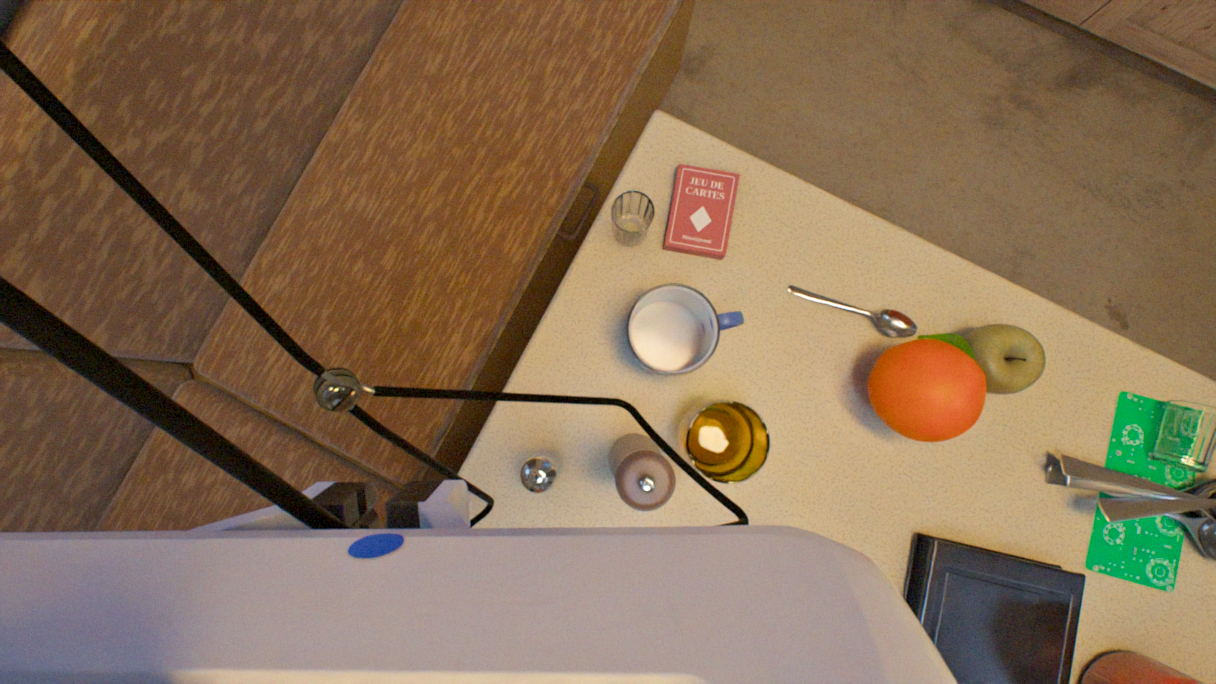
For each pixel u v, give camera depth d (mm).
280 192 944
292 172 947
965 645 544
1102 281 1342
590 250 624
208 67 715
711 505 597
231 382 916
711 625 69
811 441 600
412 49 958
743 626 68
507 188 933
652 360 609
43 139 585
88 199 657
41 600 81
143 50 633
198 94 721
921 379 503
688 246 603
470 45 957
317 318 921
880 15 1415
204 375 927
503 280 919
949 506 591
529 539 92
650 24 954
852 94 1398
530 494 602
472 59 954
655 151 632
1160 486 550
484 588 79
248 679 64
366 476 913
